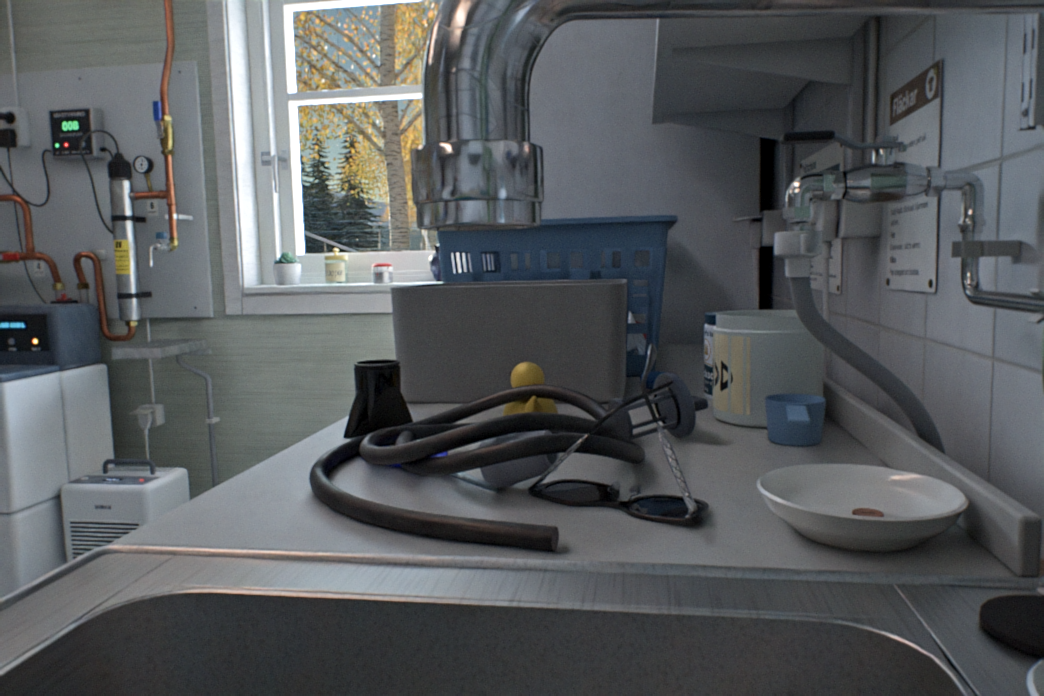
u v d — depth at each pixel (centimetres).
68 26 245.9
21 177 252.3
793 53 98.6
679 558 47.7
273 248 254.5
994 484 61.9
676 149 162.2
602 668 41.4
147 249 248.0
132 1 241.6
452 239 120.8
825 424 84.1
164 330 251.9
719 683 40.4
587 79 163.5
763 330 81.7
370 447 66.9
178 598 44.7
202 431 253.6
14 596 43.6
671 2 13.0
